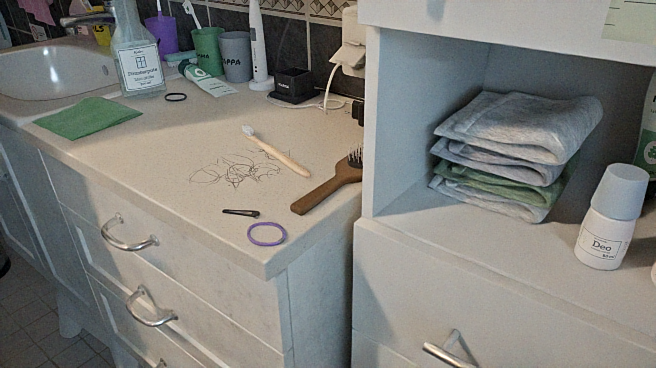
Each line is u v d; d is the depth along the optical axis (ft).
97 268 3.086
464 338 1.674
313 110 2.783
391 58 1.541
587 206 1.852
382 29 1.442
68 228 3.087
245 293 1.889
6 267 5.749
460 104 2.184
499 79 2.301
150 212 1.995
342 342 2.353
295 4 2.967
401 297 1.793
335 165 2.110
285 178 2.078
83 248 3.065
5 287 5.543
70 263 3.538
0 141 3.321
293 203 1.834
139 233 2.333
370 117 1.600
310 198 1.863
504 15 1.128
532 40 1.112
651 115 1.770
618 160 2.117
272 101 2.924
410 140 1.862
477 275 1.521
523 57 2.186
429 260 1.620
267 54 3.315
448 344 1.621
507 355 1.580
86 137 2.488
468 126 1.757
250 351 2.160
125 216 2.355
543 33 1.091
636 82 1.947
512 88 2.279
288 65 3.231
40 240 3.775
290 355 1.960
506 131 1.683
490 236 1.690
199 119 2.685
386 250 1.735
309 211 1.847
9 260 5.859
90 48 4.105
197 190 1.998
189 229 1.829
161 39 3.603
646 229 1.715
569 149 1.568
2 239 6.366
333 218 1.864
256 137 2.415
